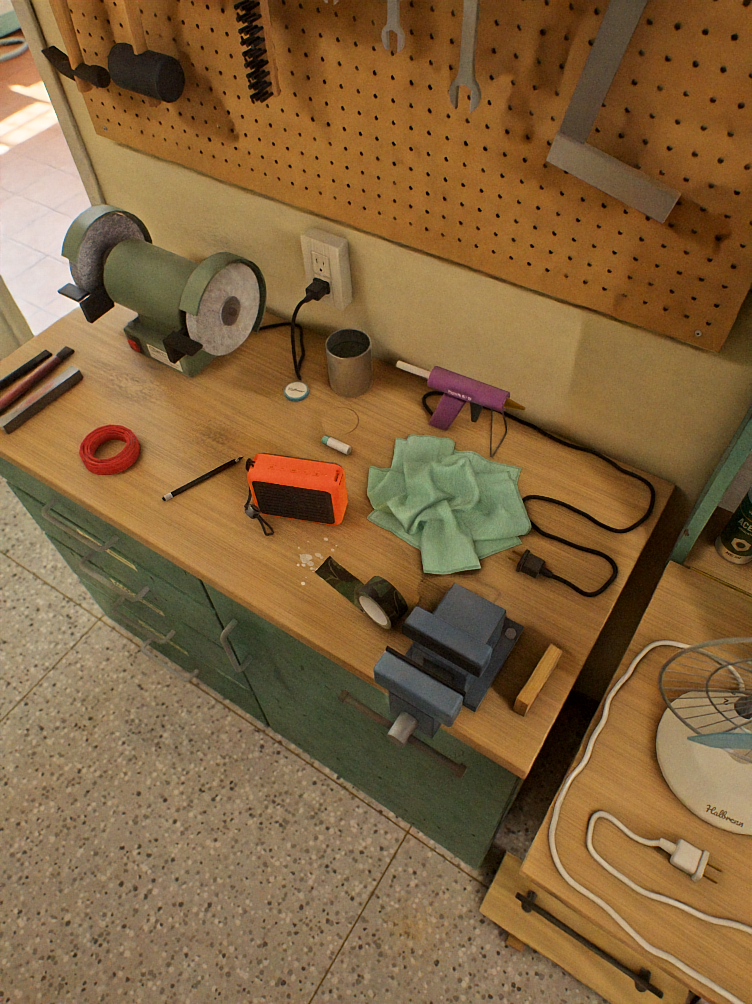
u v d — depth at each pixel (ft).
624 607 4.431
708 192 2.365
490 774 3.151
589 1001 4.609
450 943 4.820
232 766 5.564
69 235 3.746
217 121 3.378
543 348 3.323
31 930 4.960
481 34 2.419
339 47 2.750
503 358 3.512
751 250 2.418
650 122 2.314
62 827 5.348
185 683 5.984
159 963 4.815
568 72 2.348
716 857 2.487
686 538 3.064
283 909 4.974
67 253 3.761
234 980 4.743
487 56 2.458
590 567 3.189
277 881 5.078
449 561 3.207
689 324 2.739
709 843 2.514
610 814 2.580
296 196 3.430
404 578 3.190
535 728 2.770
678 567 3.173
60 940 4.918
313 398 3.883
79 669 6.096
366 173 3.097
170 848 5.232
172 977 4.766
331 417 3.794
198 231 4.174
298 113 3.078
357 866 5.115
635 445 3.428
